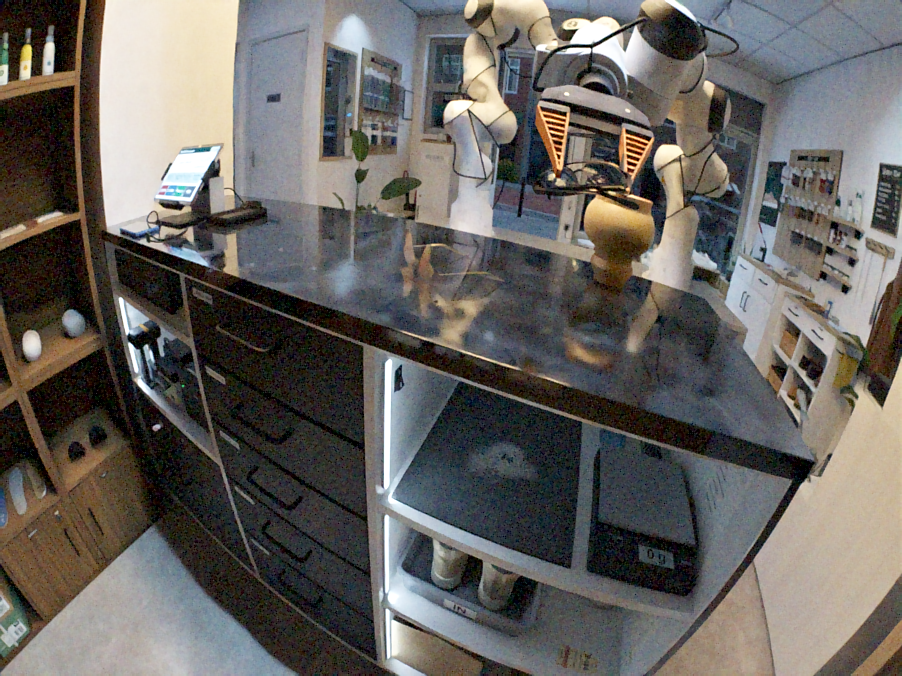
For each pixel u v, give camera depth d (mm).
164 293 684
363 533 572
